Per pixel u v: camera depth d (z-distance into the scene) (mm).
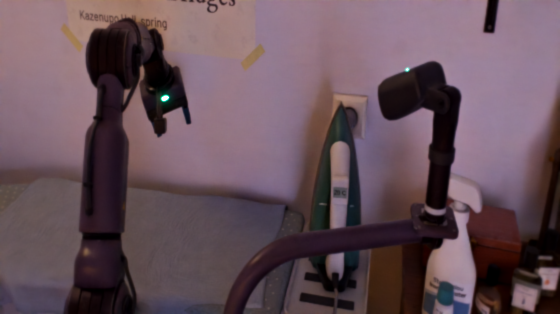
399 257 1352
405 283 1105
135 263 1129
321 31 1216
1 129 1506
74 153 1476
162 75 1146
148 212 1291
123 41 801
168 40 1306
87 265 747
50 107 1446
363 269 1145
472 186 909
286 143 1323
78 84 1404
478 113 1195
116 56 797
